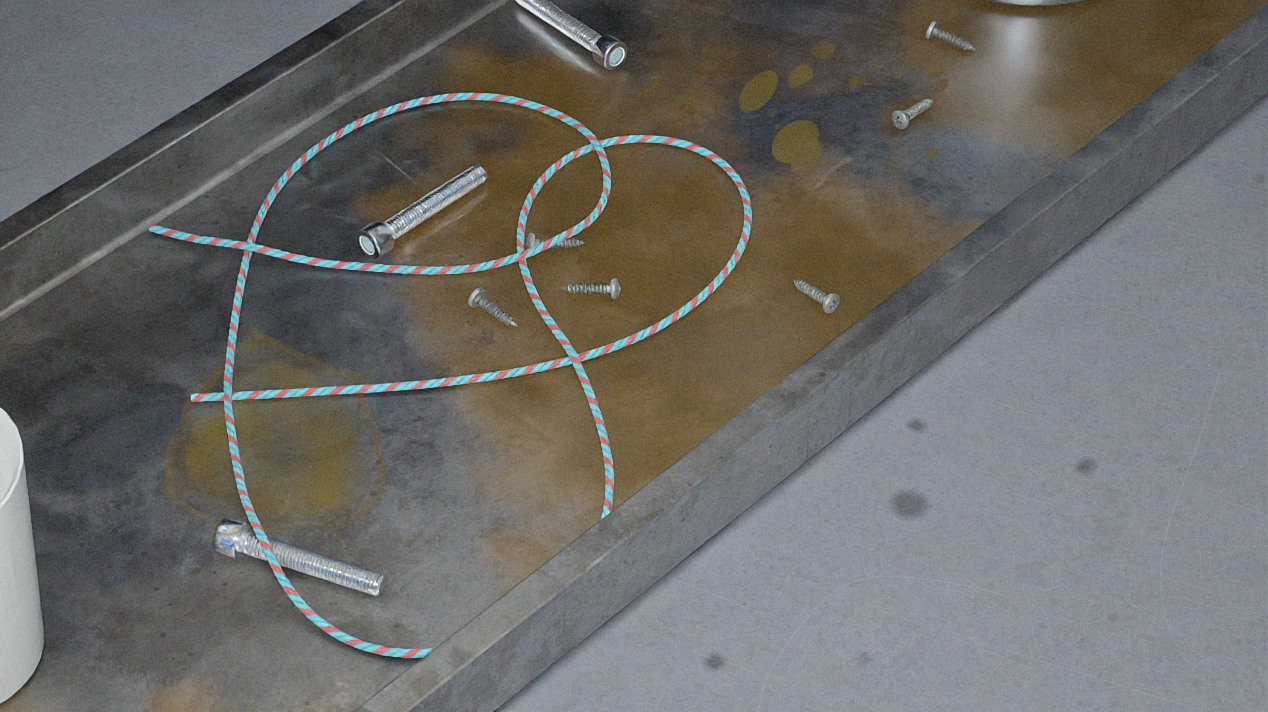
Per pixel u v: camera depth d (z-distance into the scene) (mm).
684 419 985
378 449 978
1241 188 1442
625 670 1231
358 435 982
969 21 1136
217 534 936
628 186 1070
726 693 1221
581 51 1127
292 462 974
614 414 987
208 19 1551
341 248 1049
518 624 887
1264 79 1101
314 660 913
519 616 888
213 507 960
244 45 1535
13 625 884
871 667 1230
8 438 876
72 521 956
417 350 1011
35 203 1027
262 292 1033
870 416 1335
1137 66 1115
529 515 955
